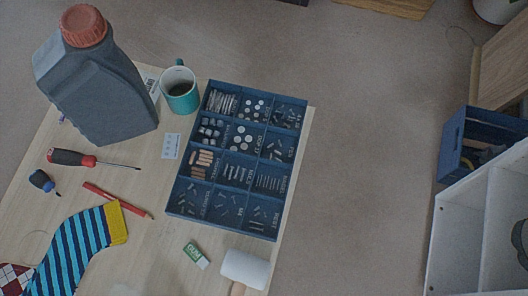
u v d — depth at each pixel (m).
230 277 0.799
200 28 2.003
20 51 1.952
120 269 0.841
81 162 0.901
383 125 1.813
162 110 0.974
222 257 0.850
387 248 1.618
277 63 1.931
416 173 1.732
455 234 1.549
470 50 1.959
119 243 0.857
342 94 1.870
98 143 0.903
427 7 1.916
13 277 0.830
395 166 1.743
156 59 1.937
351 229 1.644
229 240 0.862
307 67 1.923
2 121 1.817
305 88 1.882
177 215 0.853
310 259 1.601
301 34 1.992
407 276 1.579
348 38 1.983
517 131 1.699
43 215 0.882
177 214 0.847
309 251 1.612
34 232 0.868
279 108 0.968
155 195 0.898
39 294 0.812
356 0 1.998
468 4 2.061
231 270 0.792
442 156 1.721
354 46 1.966
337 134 1.797
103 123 0.835
